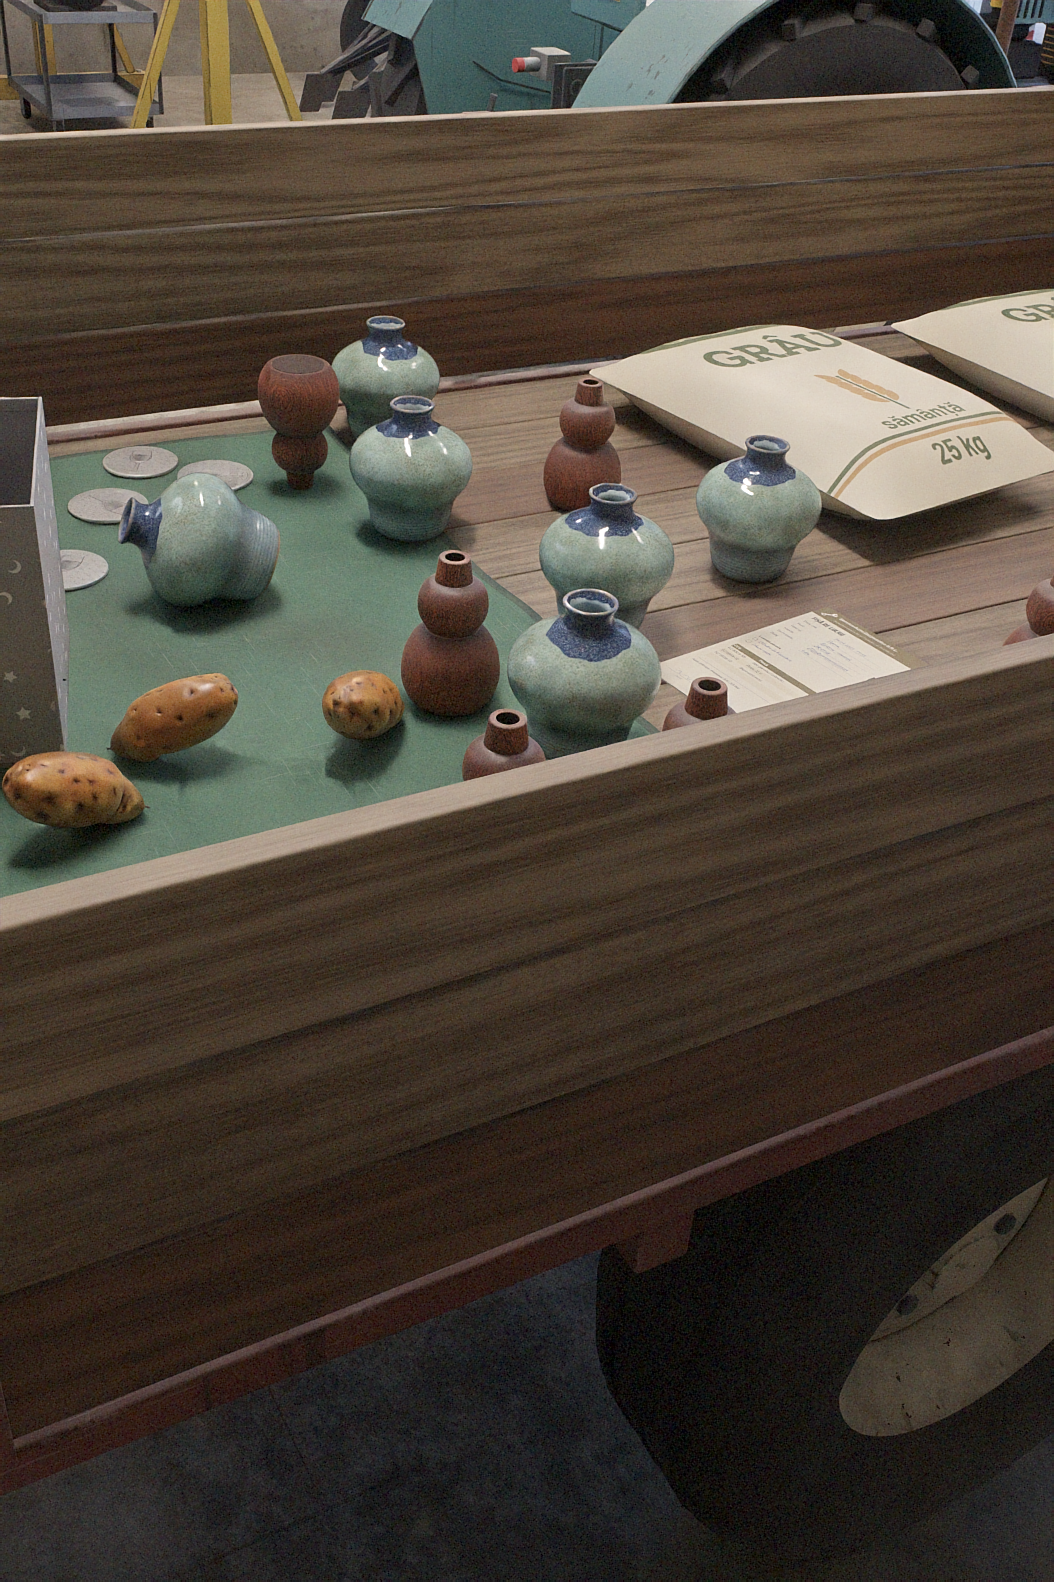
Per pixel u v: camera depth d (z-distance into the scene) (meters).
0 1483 0.950
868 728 0.965
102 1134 0.832
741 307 2.668
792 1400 1.425
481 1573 1.730
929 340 2.622
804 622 1.898
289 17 8.409
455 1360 1.951
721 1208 1.420
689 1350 1.429
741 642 1.847
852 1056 1.163
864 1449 1.634
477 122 2.263
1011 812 1.097
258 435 2.267
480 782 0.855
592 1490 1.819
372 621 1.831
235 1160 0.894
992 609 1.962
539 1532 1.772
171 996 0.804
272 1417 1.870
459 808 0.835
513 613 1.869
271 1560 1.727
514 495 2.155
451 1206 1.019
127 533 1.751
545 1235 1.103
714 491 1.917
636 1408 1.543
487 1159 1.010
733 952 1.020
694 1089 1.084
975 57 4.048
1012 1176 1.392
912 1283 1.432
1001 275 2.921
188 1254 0.917
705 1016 1.044
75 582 1.850
